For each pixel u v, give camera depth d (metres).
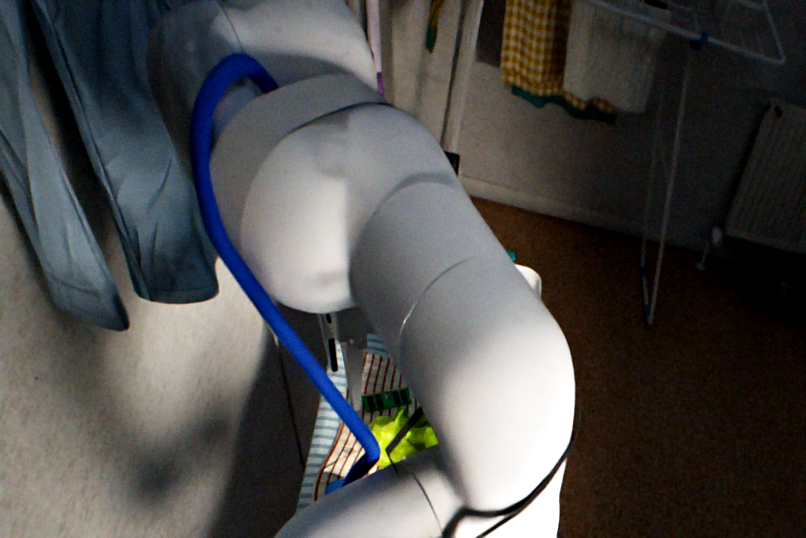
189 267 0.552
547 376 0.304
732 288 2.881
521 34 1.880
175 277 0.546
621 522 2.098
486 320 0.293
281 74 0.353
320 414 0.921
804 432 2.566
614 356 2.454
